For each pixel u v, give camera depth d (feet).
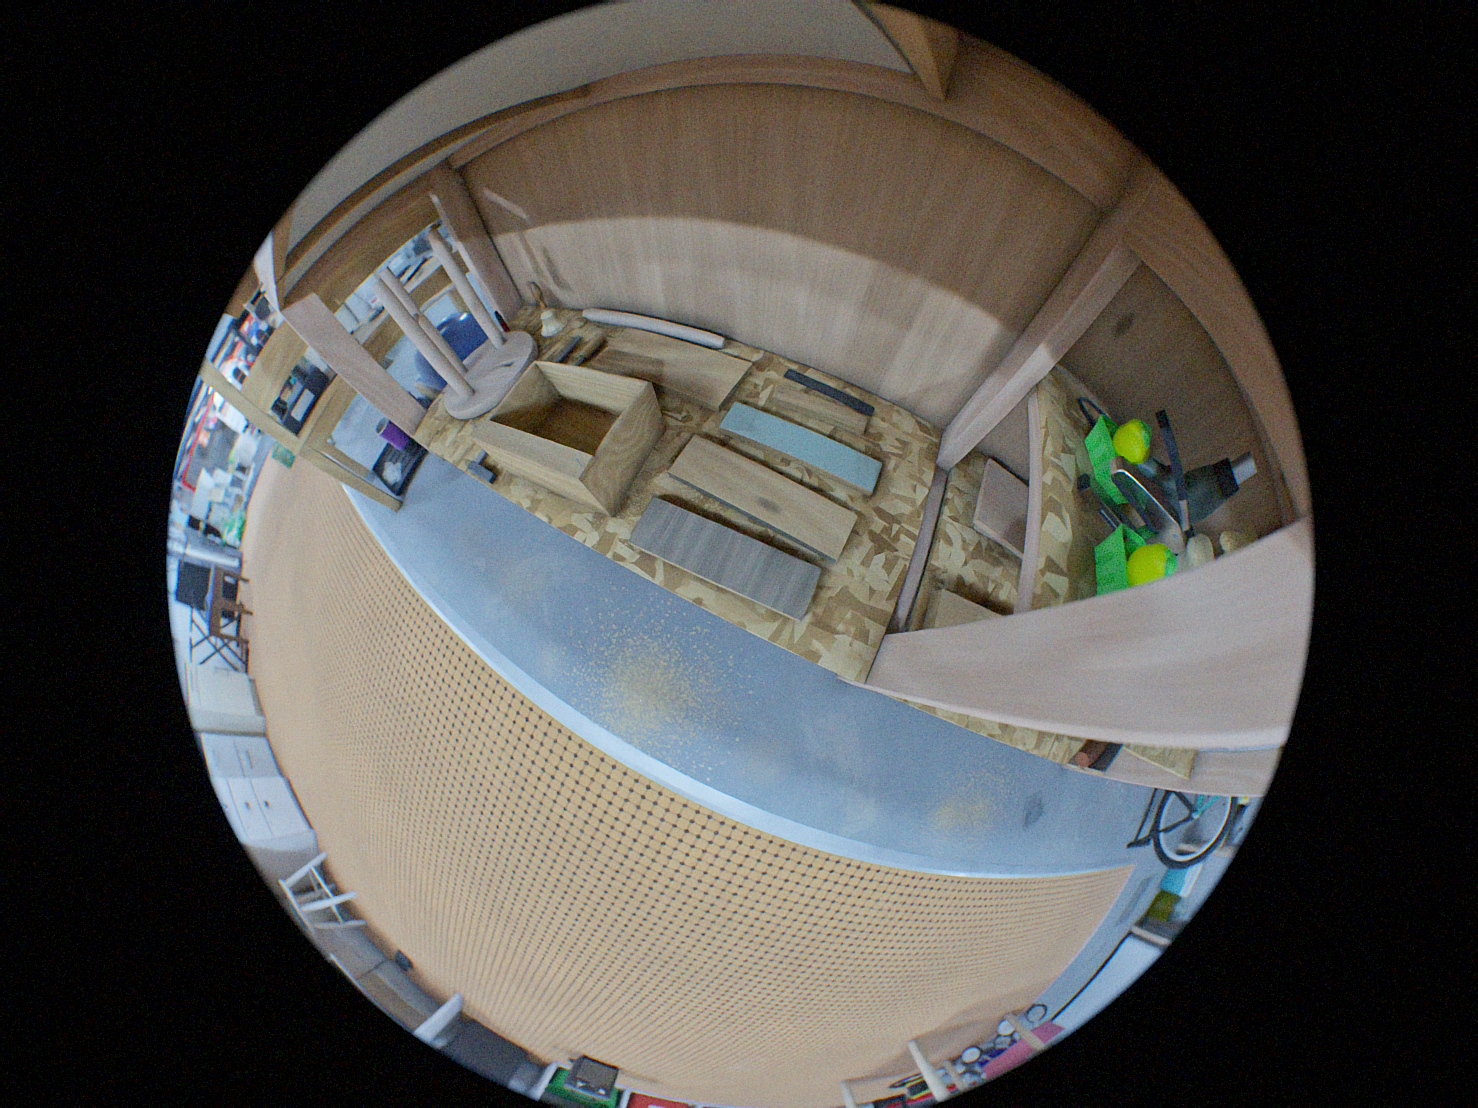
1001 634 0.759
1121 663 0.334
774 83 0.389
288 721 1.490
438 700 1.938
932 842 1.734
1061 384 1.040
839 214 1.028
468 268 1.754
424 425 2.037
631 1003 1.149
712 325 2.123
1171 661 0.218
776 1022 1.094
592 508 1.781
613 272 1.866
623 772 1.891
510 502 2.410
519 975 1.094
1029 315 0.968
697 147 0.828
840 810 1.848
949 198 0.691
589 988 1.178
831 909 1.586
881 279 1.283
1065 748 1.403
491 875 1.528
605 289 2.060
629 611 2.197
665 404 1.999
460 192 0.922
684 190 1.117
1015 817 1.726
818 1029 1.009
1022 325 1.042
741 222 1.257
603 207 1.291
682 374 1.994
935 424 2.011
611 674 2.081
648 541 1.690
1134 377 0.746
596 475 1.465
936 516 1.874
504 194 1.109
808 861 1.723
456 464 1.908
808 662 2.123
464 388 1.848
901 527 1.793
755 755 1.960
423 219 0.931
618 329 2.229
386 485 2.407
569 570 2.266
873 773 1.916
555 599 2.209
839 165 0.767
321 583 2.140
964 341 1.347
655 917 1.554
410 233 0.928
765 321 1.912
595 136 0.739
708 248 1.492
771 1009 1.181
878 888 1.626
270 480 2.791
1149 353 0.574
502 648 2.102
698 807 1.840
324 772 1.449
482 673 2.025
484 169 0.810
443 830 1.597
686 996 1.242
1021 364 1.048
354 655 1.958
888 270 1.213
